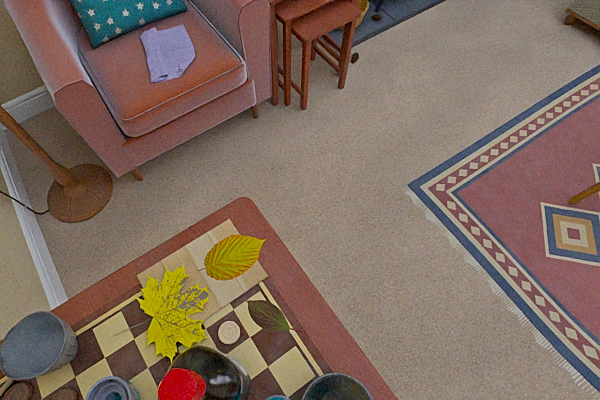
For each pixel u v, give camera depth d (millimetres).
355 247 1400
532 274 1340
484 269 1353
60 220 1465
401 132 1650
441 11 2041
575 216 1446
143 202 1499
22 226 1324
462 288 1324
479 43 1918
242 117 1701
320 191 1515
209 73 1253
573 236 1407
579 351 1218
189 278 604
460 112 1700
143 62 1262
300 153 1604
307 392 509
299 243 1409
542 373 1190
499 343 1235
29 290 1118
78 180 1472
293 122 1684
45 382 536
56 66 1023
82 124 1122
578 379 1183
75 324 575
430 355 1222
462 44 1914
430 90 1765
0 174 1408
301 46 1915
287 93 1653
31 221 1403
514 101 1731
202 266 613
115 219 1465
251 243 629
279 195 1508
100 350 557
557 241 1398
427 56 1872
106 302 591
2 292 976
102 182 1507
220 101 1397
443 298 1309
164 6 1295
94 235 1434
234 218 658
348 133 1652
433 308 1293
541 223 1434
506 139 1623
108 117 1161
